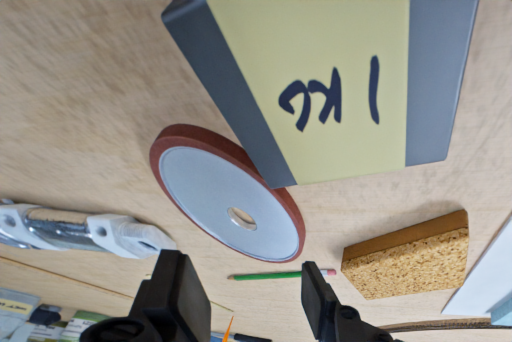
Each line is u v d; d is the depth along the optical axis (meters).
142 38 0.072
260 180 0.109
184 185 0.119
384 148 0.077
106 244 0.154
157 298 0.052
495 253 0.152
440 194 0.115
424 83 0.060
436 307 0.269
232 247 0.172
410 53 0.055
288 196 0.124
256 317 0.420
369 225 0.144
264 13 0.051
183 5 0.052
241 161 0.101
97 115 0.096
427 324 0.327
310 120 0.071
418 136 0.073
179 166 0.108
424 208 0.125
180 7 0.052
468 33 0.051
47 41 0.075
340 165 0.085
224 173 0.109
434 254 0.130
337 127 0.072
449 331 0.365
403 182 0.111
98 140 0.108
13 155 0.122
